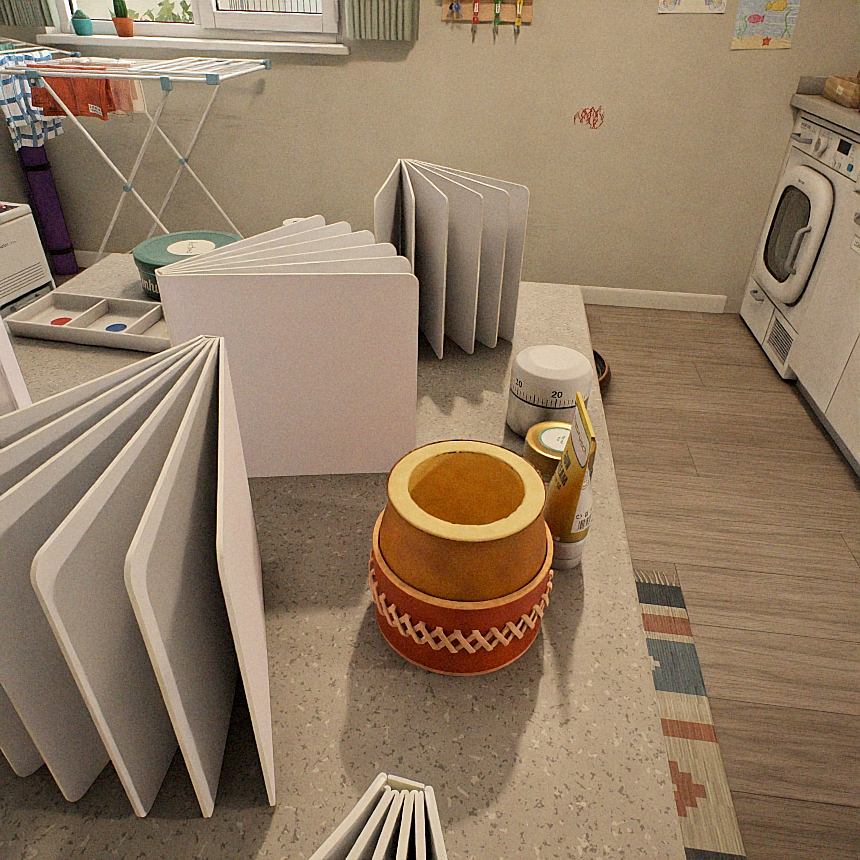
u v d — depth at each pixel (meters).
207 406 0.289
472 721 0.317
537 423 0.466
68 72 2.356
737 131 2.609
